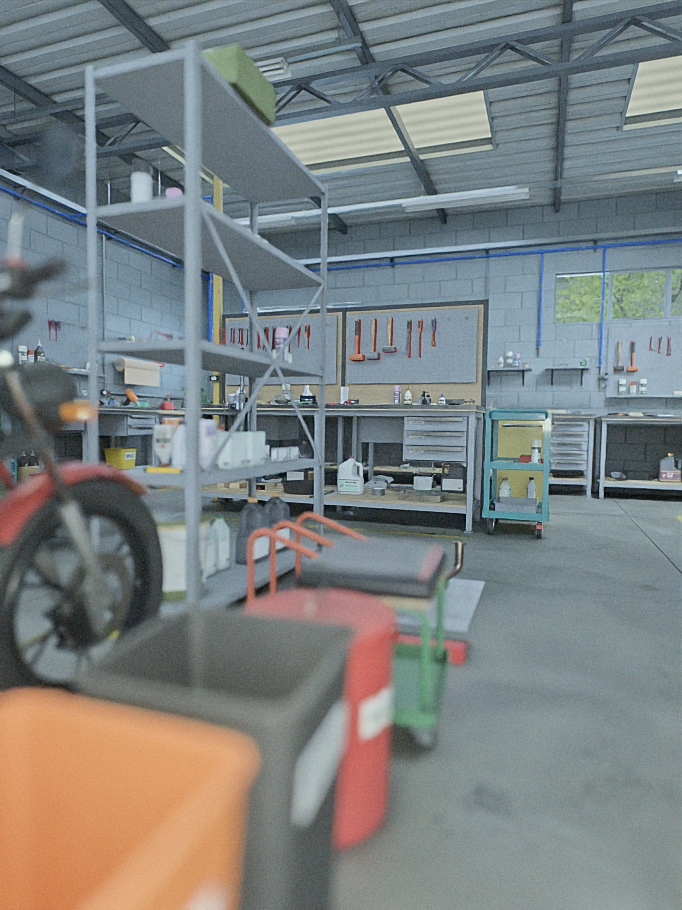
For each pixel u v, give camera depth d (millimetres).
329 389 4980
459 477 4795
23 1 3603
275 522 2925
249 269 2678
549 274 6814
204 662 982
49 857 641
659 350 6395
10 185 5281
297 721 658
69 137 954
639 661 1866
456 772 1256
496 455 4515
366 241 7547
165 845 432
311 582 1343
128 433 5915
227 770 562
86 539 1343
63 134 958
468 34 3847
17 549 1237
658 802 1165
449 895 927
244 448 2387
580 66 3571
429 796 1173
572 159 5649
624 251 6535
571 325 6761
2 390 1251
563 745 1368
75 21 3777
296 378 5057
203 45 3999
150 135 5277
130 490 1578
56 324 5799
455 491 4810
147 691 677
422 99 3958
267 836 657
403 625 2168
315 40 3935
